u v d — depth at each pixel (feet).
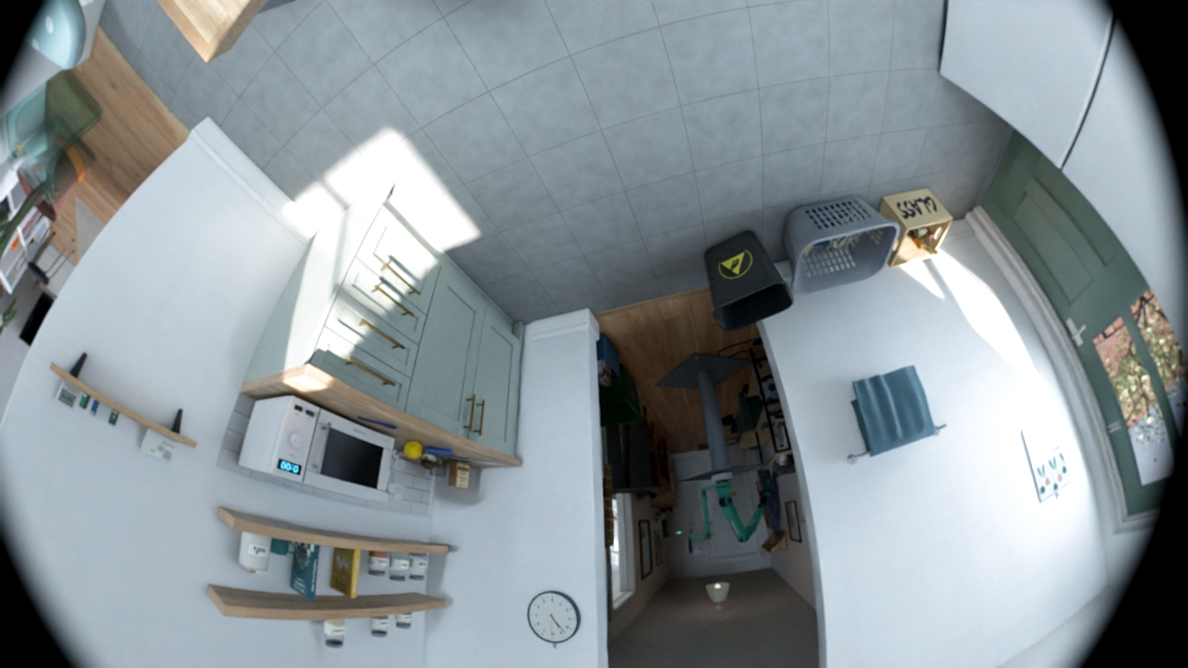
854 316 4.622
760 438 11.203
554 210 4.799
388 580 4.172
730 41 2.770
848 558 2.968
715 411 8.634
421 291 4.429
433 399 4.194
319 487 2.734
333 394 2.780
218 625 1.612
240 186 3.372
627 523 11.093
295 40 2.373
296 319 3.162
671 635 6.932
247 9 0.471
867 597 2.551
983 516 2.200
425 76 3.078
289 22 2.179
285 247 4.103
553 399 6.048
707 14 2.559
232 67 2.338
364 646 3.177
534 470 5.431
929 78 2.471
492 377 5.642
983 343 3.271
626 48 2.942
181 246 2.530
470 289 5.945
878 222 3.771
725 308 5.402
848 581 2.798
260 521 2.511
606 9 2.599
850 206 4.175
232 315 3.168
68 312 1.100
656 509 15.868
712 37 2.761
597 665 3.337
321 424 2.996
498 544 4.893
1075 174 0.910
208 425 2.559
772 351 4.970
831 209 4.296
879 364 4.076
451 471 5.182
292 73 2.682
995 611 1.351
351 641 3.050
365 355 3.310
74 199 2.512
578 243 5.351
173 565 1.516
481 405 4.964
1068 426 1.780
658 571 13.550
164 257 2.303
